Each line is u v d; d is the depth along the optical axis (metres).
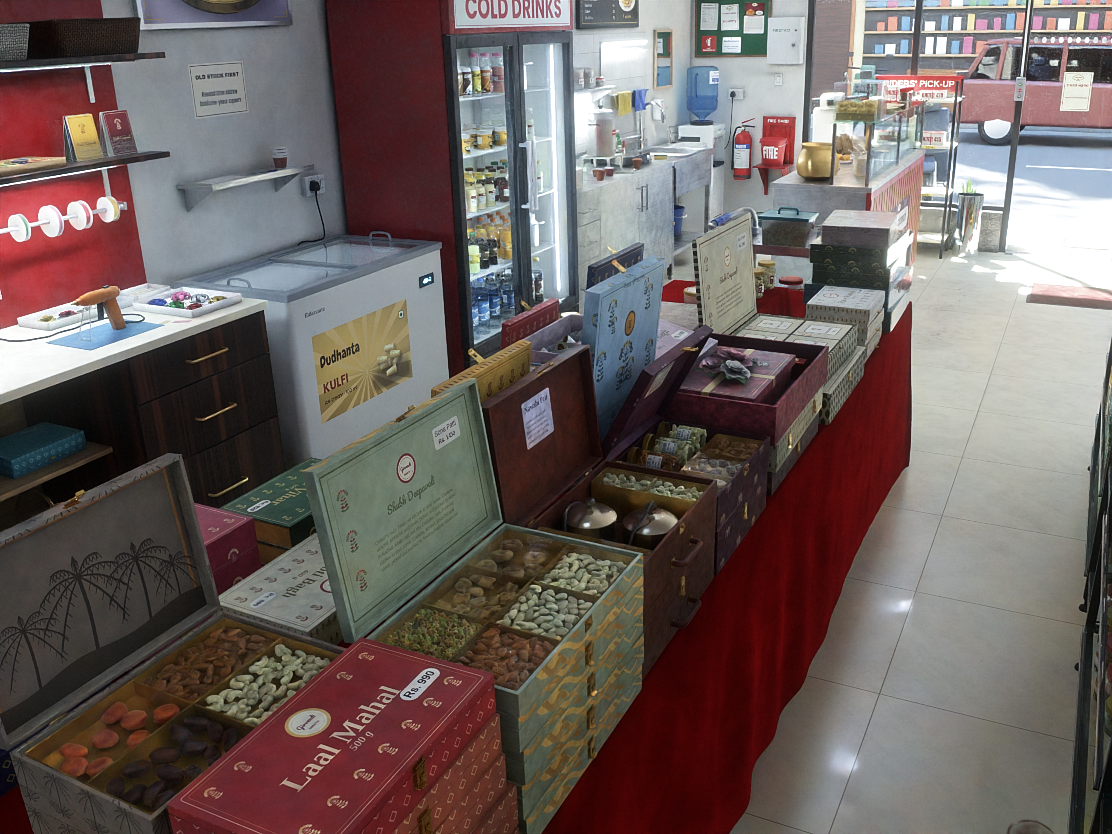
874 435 3.503
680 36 8.333
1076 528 3.650
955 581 3.337
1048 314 6.285
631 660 1.606
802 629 2.751
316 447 3.971
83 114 3.375
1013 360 5.461
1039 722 2.648
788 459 2.449
